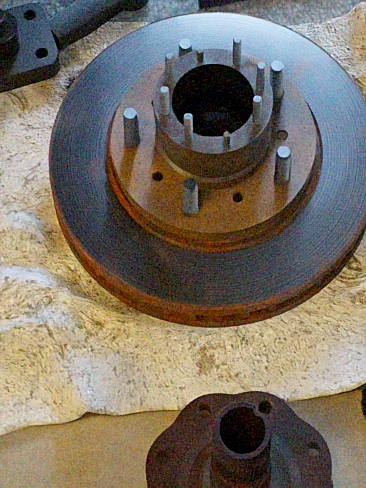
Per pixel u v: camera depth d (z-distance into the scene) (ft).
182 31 4.040
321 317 3.667
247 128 3.563
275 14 4.234
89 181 3.766
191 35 4.031
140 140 3.765
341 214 3.688
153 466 3.416
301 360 3.602
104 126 3.864
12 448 3.510
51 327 3.582
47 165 3.943
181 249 3.643
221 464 3.127
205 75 3.720
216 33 4.032
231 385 3.570
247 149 3.559
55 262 3.744
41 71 4.060
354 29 4.112
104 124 3.867
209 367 3.589
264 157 3.700
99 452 3.499
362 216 3.683
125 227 3.684
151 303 3.590
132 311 3.666
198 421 3.477
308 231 3.663
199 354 3.593
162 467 3.414
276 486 3.337
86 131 3.856
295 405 3.554
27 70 4.038
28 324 3.569
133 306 3.658
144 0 4.223
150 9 4.257
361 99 3.891
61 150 3.824
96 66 3.978
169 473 3.405
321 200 3.714
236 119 3.869
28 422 3.526
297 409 3.548
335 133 3.830
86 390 3.472
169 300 3.562
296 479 3.382
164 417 3.545
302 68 3.955
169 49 4.005
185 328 3.615
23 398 3.561
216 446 3.081
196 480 3.385
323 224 3.673
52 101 4.060
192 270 3.608
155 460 3.424
